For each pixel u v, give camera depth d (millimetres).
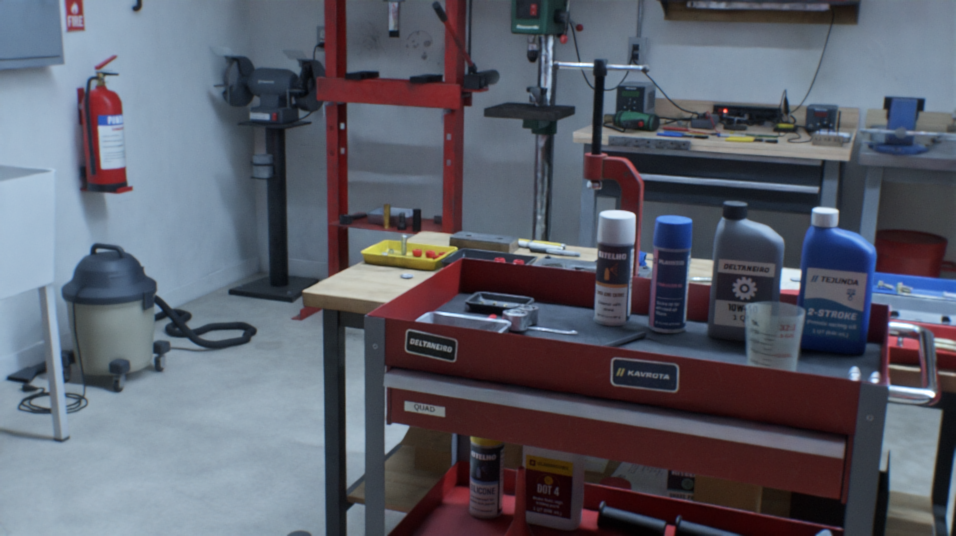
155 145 4648
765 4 4284
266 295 5028
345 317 2489
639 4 4541
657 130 4175
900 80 4287
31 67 3937
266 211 5441
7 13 3676
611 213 1923
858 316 1791
